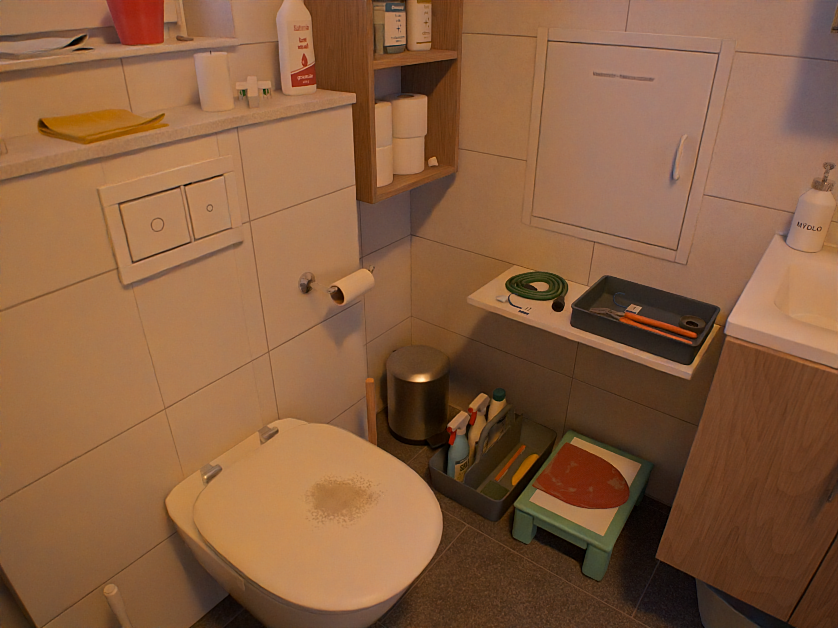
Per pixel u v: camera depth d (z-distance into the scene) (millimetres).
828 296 1072
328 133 1205
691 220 1300
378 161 1402
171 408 1097
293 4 1123
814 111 1074
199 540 1038
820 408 831
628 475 1557
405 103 1439
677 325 1350
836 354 799
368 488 1086
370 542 978
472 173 1623
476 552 1511
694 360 1227
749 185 1199
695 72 1174
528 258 1619
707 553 1056
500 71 1450
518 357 1781
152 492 1119
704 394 1447
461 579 1439
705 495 1011
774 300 941
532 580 1435
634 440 1634
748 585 1025
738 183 1211
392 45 1350
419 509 1045
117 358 975
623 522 1421
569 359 1666
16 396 855
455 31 1435
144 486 1099
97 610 1091
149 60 1036
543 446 1826
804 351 825
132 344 990
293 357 1330
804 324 866
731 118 1171
